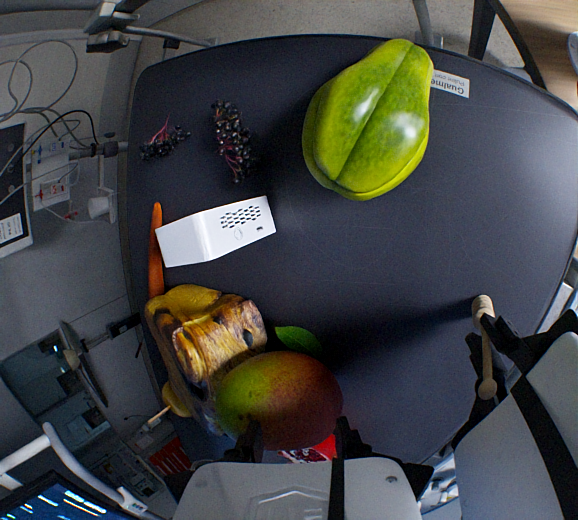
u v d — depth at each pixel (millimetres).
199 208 321
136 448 2373
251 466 102
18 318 1295
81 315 1963
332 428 226
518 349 105
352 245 239
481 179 163
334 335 278
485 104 140
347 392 294
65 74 1046
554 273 143
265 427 187
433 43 186
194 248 203
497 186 157
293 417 196
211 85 257
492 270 178
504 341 122
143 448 2383
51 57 841
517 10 123
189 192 322
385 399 270
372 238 227
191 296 321
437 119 166
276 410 193
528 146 130
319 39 189
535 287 157
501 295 177
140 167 365
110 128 1678
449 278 201
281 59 211
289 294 290
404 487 73
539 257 149
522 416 71
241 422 186
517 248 160
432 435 251
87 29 137
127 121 1767
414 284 219
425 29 156
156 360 557
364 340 261
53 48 804
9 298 1197
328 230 246
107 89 1462
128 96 1674
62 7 82
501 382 120
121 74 1493
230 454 130
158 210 349
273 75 221
